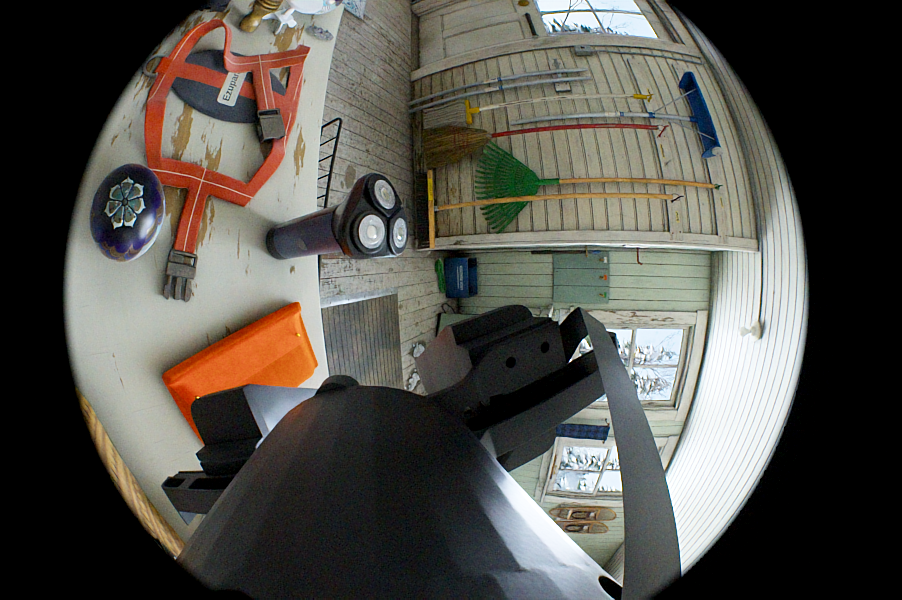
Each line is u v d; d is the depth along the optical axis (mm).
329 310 1109
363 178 183
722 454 744
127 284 119
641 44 769
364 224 177
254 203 238
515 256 2047
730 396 858
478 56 1299
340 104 1054
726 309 1053
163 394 145
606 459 1792
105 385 87
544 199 1206
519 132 1190
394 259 1523
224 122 183
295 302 286
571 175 1213
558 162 1233
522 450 86
